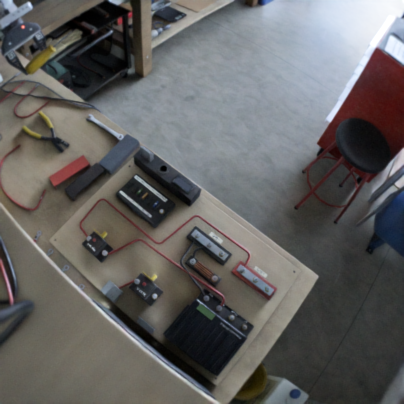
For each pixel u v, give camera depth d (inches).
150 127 83.62
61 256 32.73
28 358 8.13
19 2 52.64
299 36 108.47
